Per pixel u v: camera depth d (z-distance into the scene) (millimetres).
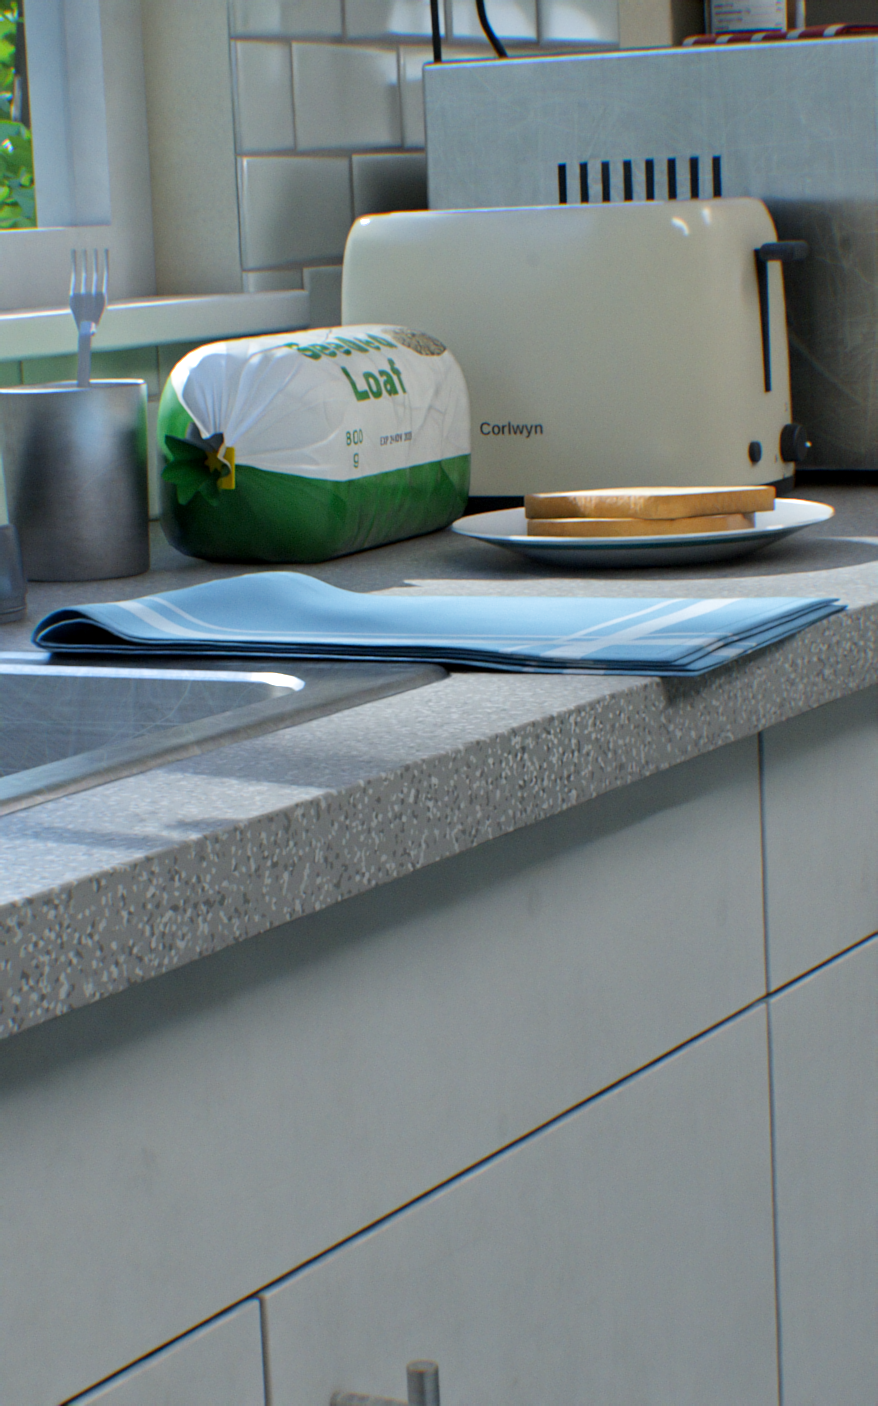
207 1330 1194
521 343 2063
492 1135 1380
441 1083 1340
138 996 1148
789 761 1643
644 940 1503
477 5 2431
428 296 2086
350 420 1895
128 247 2296
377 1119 1296
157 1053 1159
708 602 1597
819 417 2212
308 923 1245
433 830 1243
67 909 1038
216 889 1113
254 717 1326
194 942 1103
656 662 1417
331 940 1261
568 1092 1441
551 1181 1429
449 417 2015
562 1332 1443
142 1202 1154
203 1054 1185
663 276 2024
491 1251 1383
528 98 2276
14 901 1015
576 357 2049
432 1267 1339
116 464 1867
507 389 2071
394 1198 1310
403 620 1591
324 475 1884
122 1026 1140
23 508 1873
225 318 2210
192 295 2295
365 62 2418
